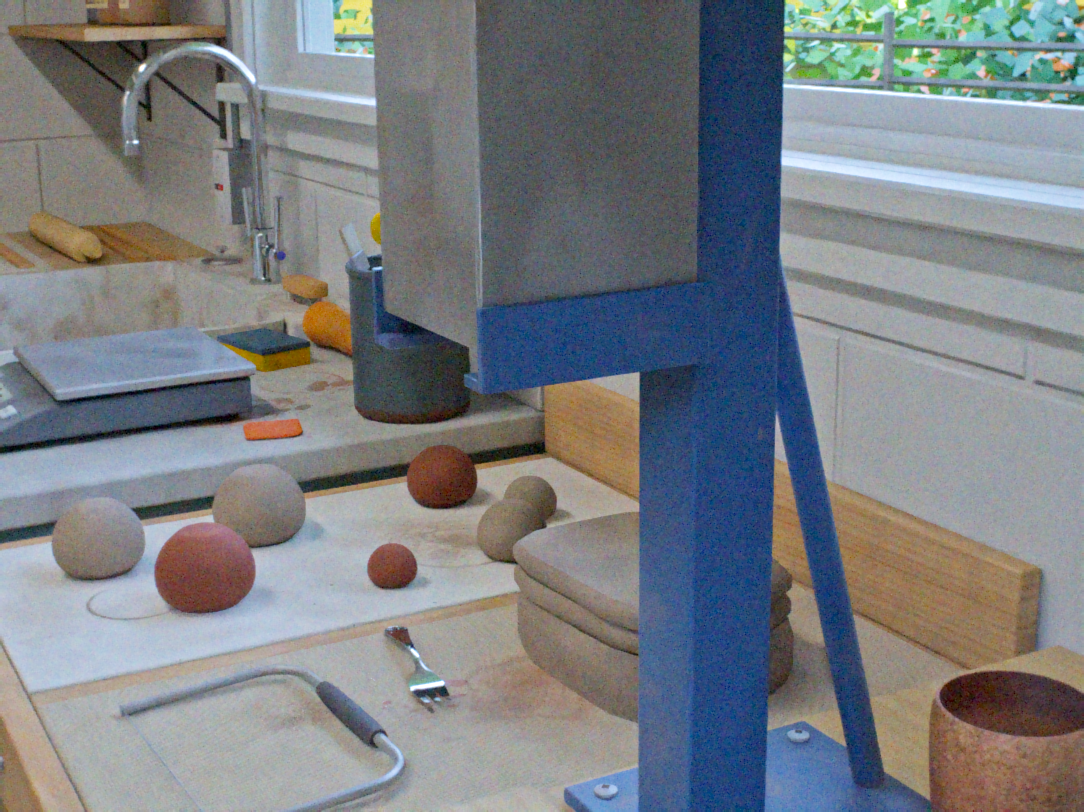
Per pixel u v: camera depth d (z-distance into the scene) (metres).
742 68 0.706
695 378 0.732
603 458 1.585
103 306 2.523
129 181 3.172
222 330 2.039
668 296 0.673
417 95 0.665
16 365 1.753
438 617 1.255
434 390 1.655
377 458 1.619
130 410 1.620
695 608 0.762
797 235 1.265
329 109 2.072
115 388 1.602
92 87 3.097
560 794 0.891
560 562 1.123
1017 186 1.073
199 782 0.992
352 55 2.232
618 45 0.641
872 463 1.242
